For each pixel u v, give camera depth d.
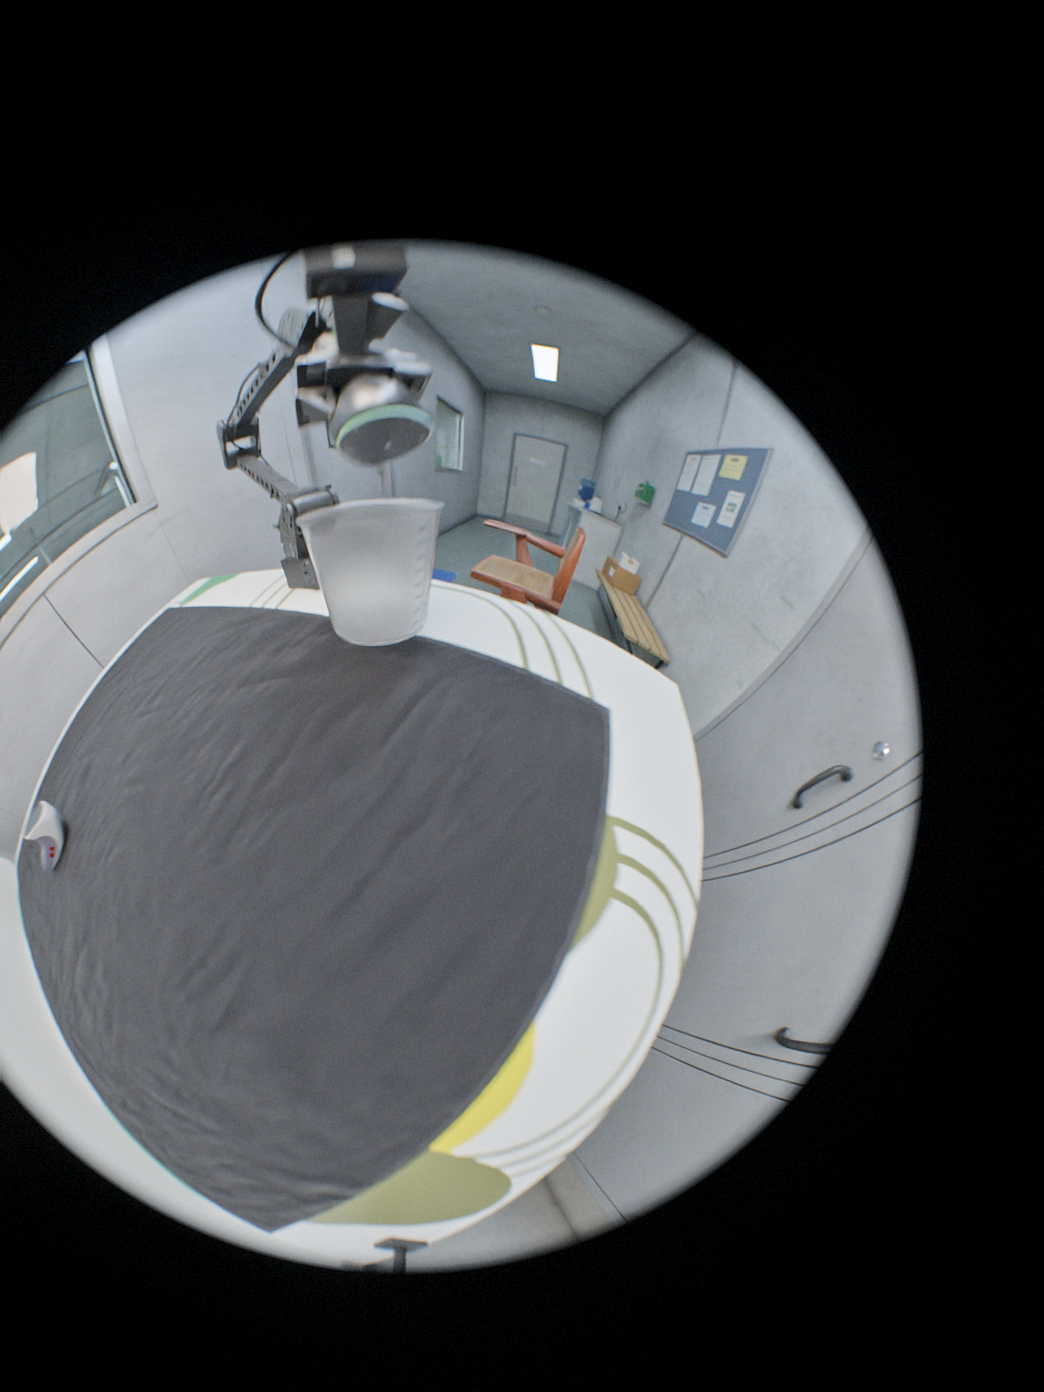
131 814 0.194
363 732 0.234
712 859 0.190
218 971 0.128
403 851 0.184
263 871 0.175
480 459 2.482
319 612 0.345
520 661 0.278
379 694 0.255
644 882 0.151
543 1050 0.091
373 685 0.261
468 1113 0.060
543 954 0.137
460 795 0.203
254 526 0.758
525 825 0.188
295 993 0.128
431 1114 0.063
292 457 0.615
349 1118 0.058
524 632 0.308
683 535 0.476
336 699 0.254
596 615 1.688
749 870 0.105
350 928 0.156
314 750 0.227
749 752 0.156
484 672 0.267
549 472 2.178
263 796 0.203
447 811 0.197
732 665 0.371
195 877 0.168
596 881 0.160
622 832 0.177
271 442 0.463
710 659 0.498
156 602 0.558
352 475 1.063
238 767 0.219
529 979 0.128
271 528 0.846
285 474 0.671
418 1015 0.121
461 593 0.360
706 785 0.255
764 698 0.120
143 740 0.247
